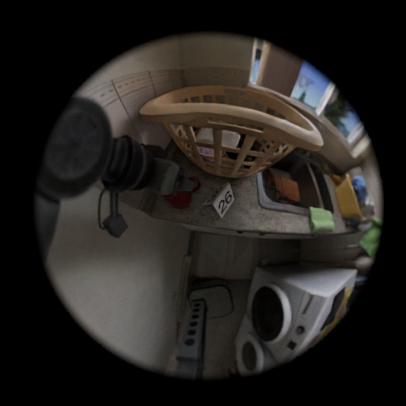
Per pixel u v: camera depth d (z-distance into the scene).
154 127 0.236
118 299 0.132
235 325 0.710
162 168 0.115
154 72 0.091
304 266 0.704
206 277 0.994
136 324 0.146
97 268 0.105
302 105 0.226
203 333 0.310
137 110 0.141
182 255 0.884
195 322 0.387
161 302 0.399
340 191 0.290
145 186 0.118
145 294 0.270
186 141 0.188
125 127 0.135
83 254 0.079
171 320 0.516
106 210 0.150
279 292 0.420
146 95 0.134
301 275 0.488
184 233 0.890
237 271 1.013
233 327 0.696
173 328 0.531
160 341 0.231
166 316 0.432
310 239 0.894
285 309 0.282
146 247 0.320
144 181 0.107
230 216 0.315
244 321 0.662
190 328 0.325
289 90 0.160
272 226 0.299
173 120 0.097
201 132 0.313
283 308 0.298
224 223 0.308
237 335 0.578
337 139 0.196
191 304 0.683
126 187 0.084
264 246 1.107
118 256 0.179
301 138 0.076
